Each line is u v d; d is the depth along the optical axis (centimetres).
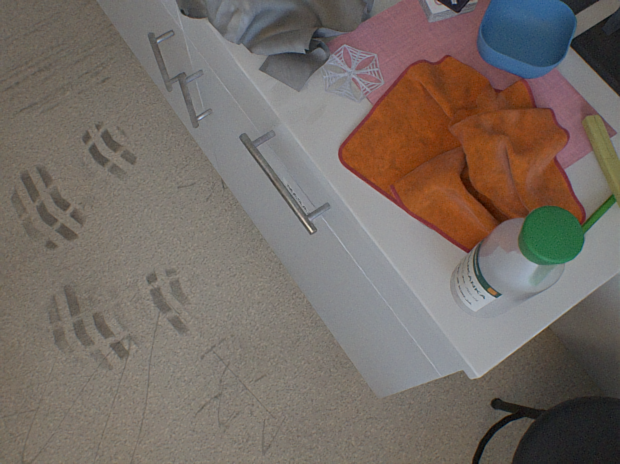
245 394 143.1
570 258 45.0
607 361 135.7
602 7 75.4
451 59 70.4
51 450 137.9
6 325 147.1
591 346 138.0
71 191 159.3
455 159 63.1
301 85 69.4
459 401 143.8
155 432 139.8
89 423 140.1
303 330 148.5
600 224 65.7
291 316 149.6
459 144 67.3
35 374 143.5
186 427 140.3
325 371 145.4
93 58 173.1
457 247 64.4
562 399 144.6
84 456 137.7
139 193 159.5
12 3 178.7
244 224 157.4
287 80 69.9
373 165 67.2
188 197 159.5
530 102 69.1
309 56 71.3
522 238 45.8
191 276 152.4
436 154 67.3
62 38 175.1
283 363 145.7
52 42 174.5
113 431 139.6
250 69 71.2
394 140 67.9
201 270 153.0
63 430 139.4
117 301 149.8
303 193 88.0
